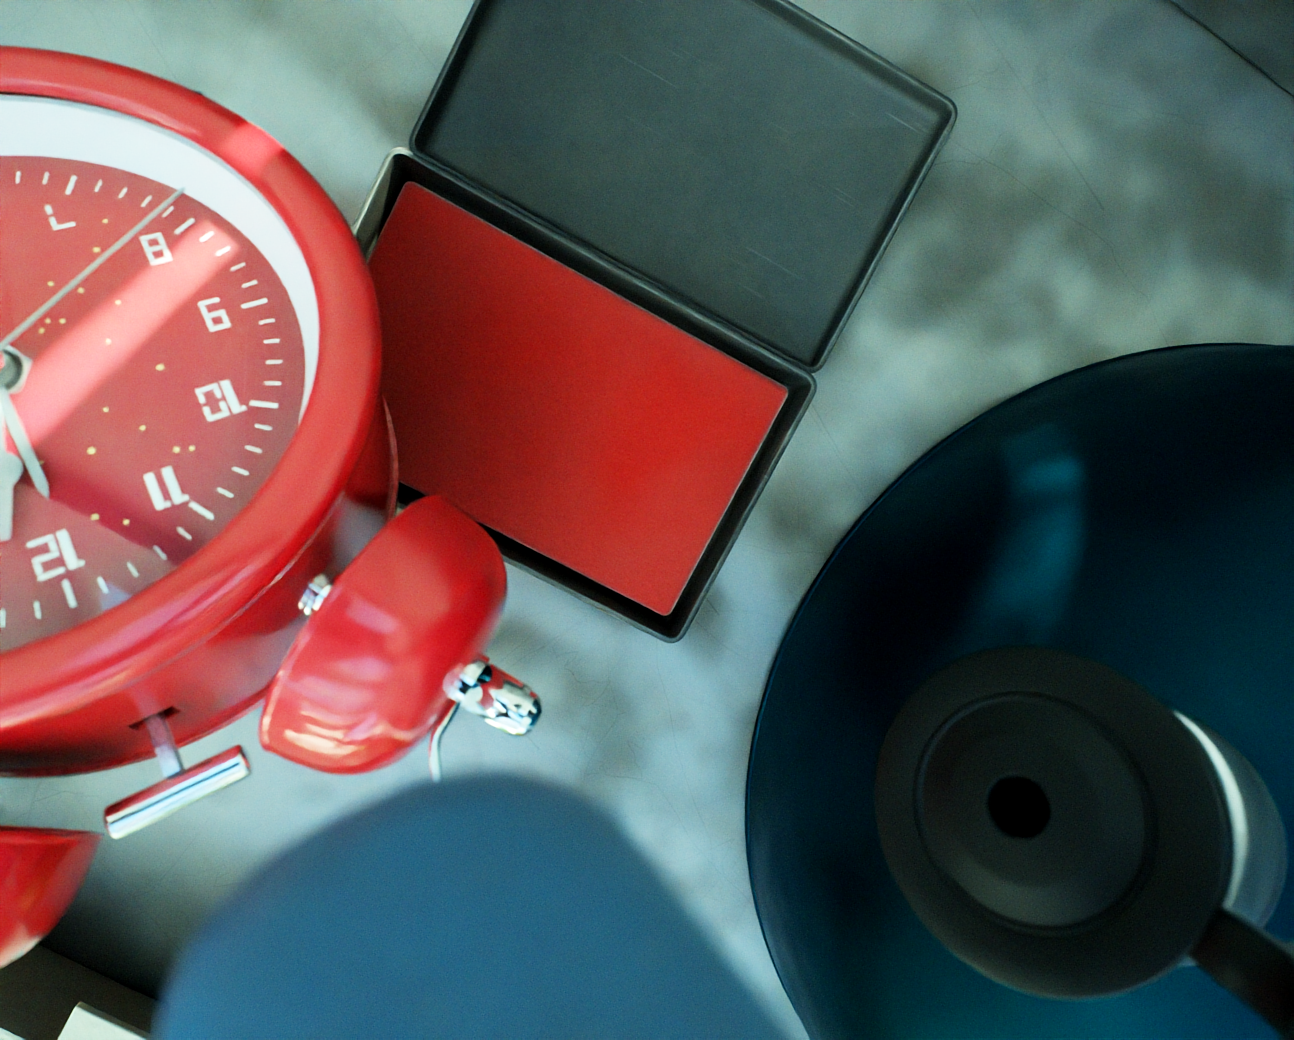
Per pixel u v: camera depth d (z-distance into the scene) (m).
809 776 0.165
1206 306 0.193
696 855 0.204
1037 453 0.159
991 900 0.083
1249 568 0.116
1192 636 0.115
